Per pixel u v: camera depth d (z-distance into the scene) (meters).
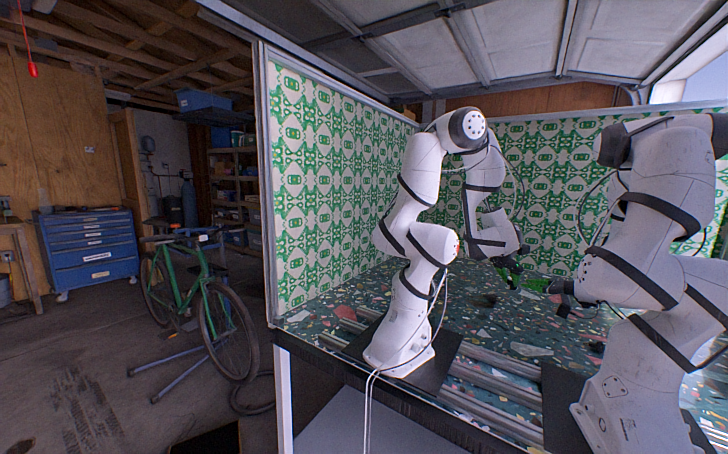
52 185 2.799
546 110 2.338
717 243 1.199
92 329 2.276
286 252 0.993
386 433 1.202
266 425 1.462
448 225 1.854
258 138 0.829
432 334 0.857
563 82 2.053
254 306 2.766
